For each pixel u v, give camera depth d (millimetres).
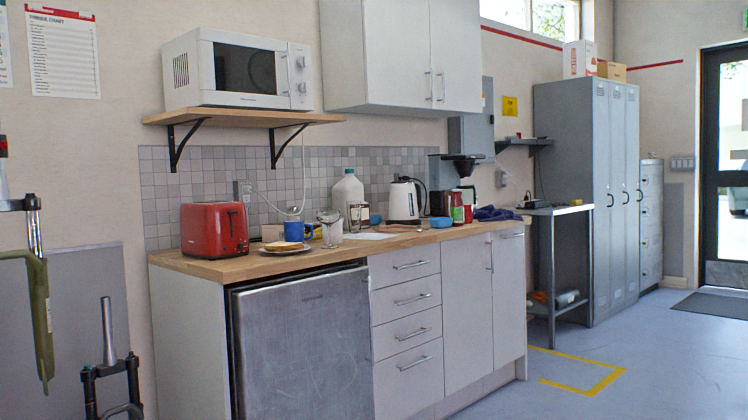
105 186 1862
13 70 1662
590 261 3663
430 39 2598
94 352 1850
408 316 2159
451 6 2709
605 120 3765
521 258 2782
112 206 1880
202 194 2116
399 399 2134
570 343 3412
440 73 2660
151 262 1929
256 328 1601
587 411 2477
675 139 4660
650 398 2586
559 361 3112
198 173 2102
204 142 2119
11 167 1665
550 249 3264
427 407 2364
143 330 1969
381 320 2048
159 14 1978
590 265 3665
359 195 2446
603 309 3832
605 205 3806
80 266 1811
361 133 2723
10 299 1672
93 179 1834
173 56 1857
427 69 2588
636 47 4834
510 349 2729
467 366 2463
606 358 3130
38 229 1369
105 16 1847
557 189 3847
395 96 2433
